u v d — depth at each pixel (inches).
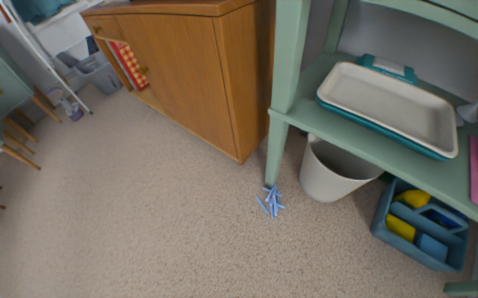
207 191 28.61
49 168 35.76
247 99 17.29
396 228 19.43
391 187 21.09
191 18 11.15
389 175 24.22
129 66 33.83
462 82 13.45
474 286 11.05
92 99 50.90
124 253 23.81
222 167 30.96
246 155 24.47
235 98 15.51
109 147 37.13
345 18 16.18
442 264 14.42
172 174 31.22
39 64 43.91
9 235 26.06
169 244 24.22
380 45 17.39
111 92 50.21
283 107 13.70
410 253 18.01
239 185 28.63
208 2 9.83
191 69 15.84
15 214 29.00
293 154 30.88
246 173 29.76
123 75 36.03
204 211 26.70
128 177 31.84
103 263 23.02
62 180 33.17
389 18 14.93
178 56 15.59
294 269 20.76
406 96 13.15
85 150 37.62
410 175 9.83
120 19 17.18
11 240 25.41
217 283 20.77
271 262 21.61
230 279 20.92
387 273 18.48
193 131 28.36
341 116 13.08
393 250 19.91
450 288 14.31
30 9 33.16
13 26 33.16
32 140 40.89
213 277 21.24
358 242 21.40
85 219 27.49
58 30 43.80
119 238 25.21
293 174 28.66
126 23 17.02
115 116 43.57
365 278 18.72
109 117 43.72
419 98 12.58
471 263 15.75
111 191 30.40
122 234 25.56
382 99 13.31
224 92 15.21
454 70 13.45
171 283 21.12
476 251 16.27
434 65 14.69
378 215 21.23
